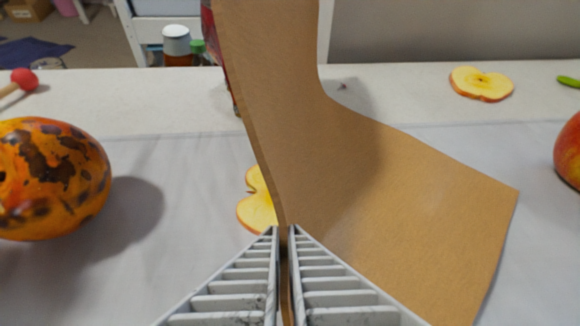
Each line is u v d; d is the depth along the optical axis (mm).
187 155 254
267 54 172
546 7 406
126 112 297
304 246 119
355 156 252
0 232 155
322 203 206
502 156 267
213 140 269
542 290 180
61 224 167
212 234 200
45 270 178
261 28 163
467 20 407
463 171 245
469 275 174
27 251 187
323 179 222
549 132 295
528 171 254
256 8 156
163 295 170
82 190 169
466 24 411
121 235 197
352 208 209
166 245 193
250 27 149
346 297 79
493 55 452
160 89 329
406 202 212
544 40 443
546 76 384
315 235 186
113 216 207
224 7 125
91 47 2098
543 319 168
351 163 244
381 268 181
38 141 155
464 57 449
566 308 173
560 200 232
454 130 292
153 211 211
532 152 272
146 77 347
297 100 230
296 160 207
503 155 268
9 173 153
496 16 408
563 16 419
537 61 416
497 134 290
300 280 87
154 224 204
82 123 282
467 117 311
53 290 170
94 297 168
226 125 287
